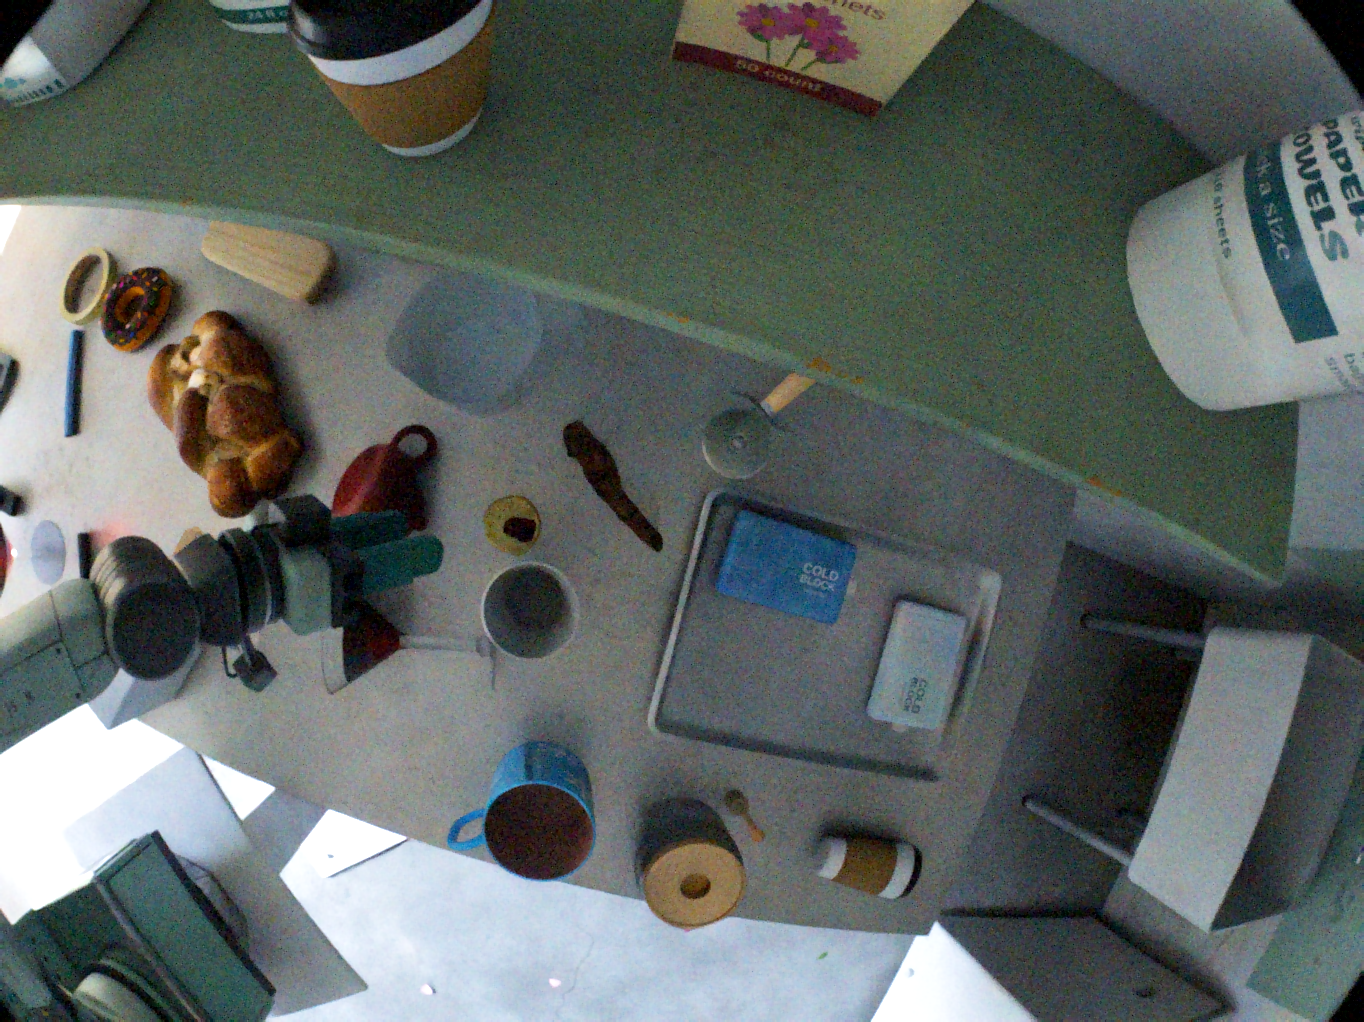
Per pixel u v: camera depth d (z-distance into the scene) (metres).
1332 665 1.119
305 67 0.241
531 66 0.255
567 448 0.699
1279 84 0.186
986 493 0.773
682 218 0.264
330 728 0.687
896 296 0.275
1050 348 0.285
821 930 1.702
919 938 1.680
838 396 0.749
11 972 0.214
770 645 0.742
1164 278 0.263
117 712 0.516
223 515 0.630
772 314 0.268
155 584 0.353
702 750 0.736
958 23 0.280
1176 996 1.150
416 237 0.251
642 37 0.260
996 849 1.765
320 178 0.245
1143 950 1.555
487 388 0.704
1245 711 1.069
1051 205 0.285
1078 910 1.820
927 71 0.277
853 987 1.720
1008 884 1.775
